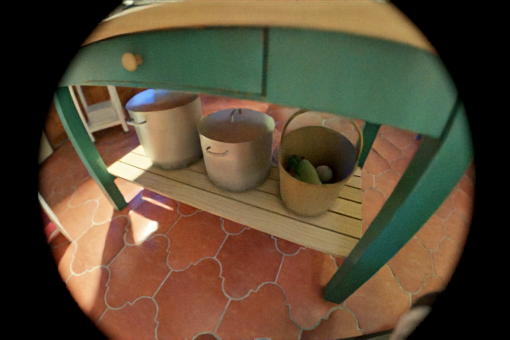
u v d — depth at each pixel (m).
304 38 0.238
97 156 0.798
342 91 0.261
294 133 0.800
